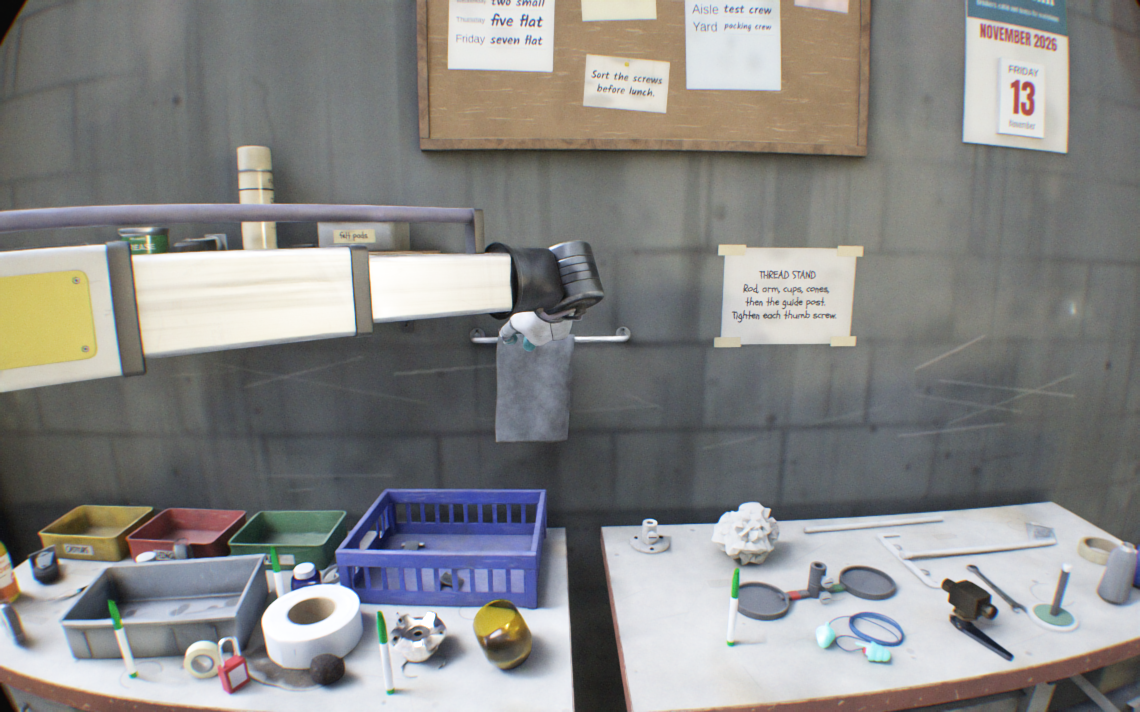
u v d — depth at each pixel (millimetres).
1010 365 1301
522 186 1167
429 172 1152
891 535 1221
